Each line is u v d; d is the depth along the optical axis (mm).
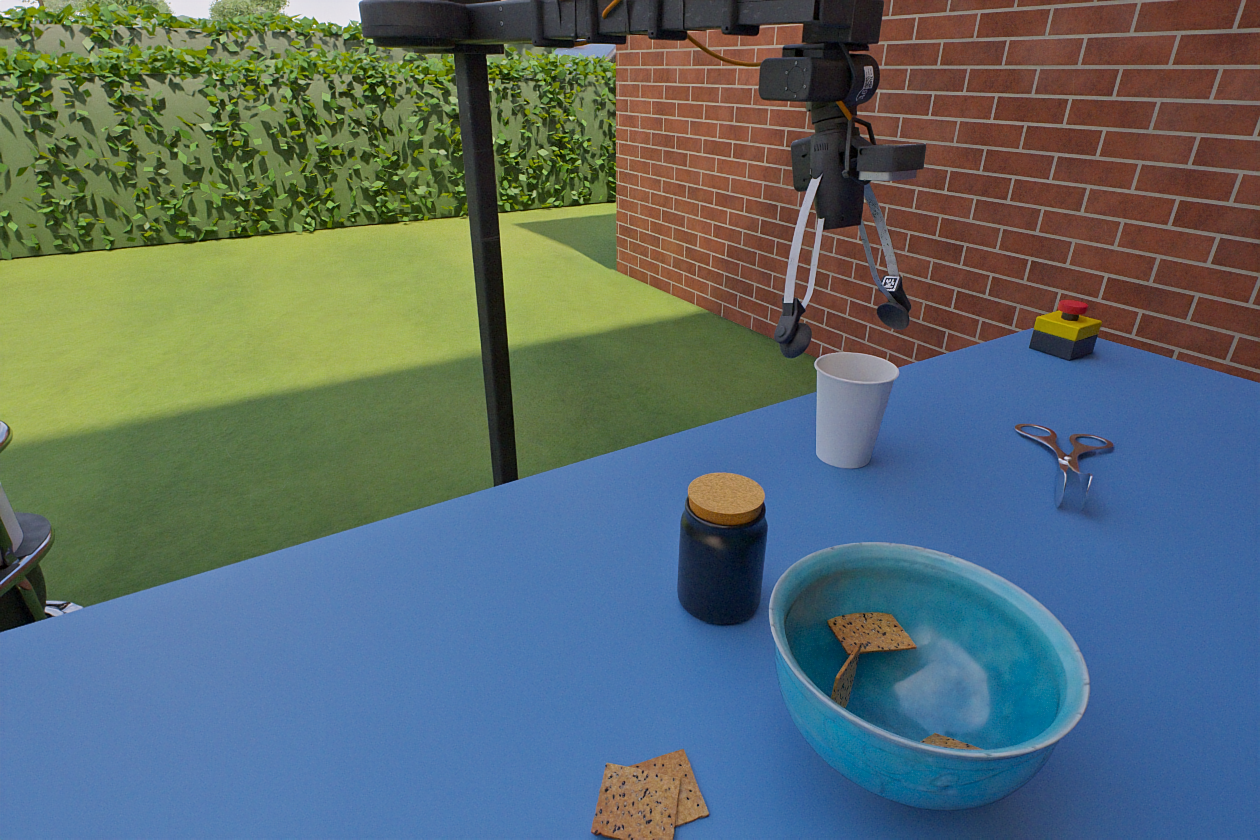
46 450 2260
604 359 3005
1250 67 1634
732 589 554
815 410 939
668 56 3438
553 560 648
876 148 669
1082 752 468
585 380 2800
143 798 434
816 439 822
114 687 512
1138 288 1932
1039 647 427
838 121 712
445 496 2032
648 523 702
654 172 3757
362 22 884
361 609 587
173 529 1878
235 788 441
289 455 2242
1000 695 448
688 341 3212
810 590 482
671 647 551
